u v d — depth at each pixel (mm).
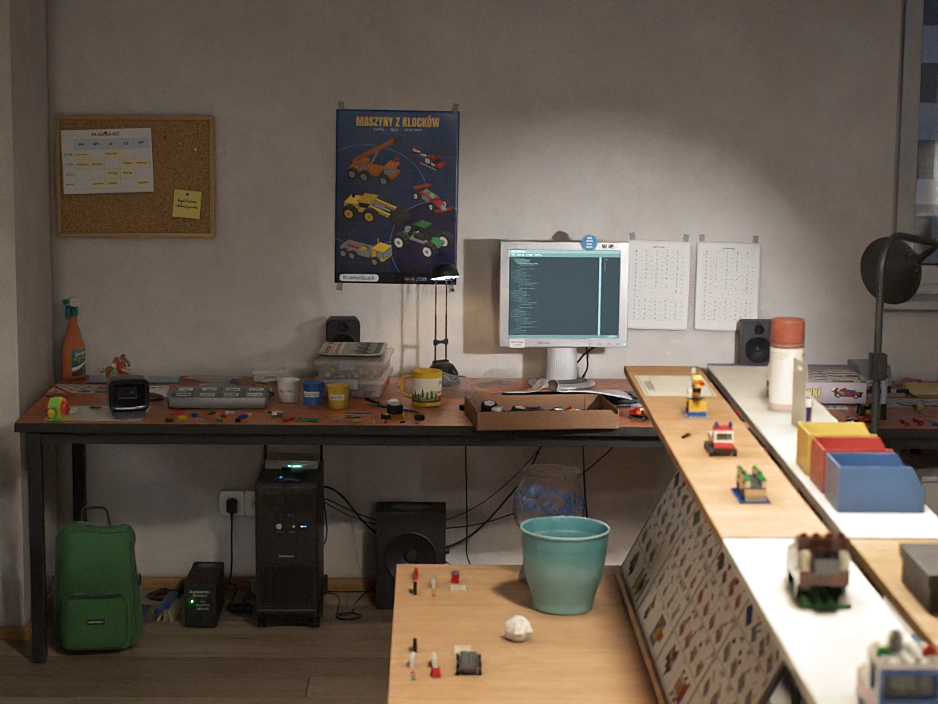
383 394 6512
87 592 6208
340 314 6838
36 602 6104
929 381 6853
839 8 6705
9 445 6280
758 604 2580
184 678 6011
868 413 6213
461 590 4240
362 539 6960
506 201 6787
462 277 6825
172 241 6790
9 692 5866
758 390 4102
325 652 6277
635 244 6813
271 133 6739
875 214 6814
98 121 6713
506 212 6793
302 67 6707
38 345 6564
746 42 6718
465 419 6108
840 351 6885
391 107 6732
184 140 6727
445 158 6759
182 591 6926
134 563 6256
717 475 3313
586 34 6705
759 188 6794
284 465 6615
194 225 6772
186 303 6823
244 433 6003
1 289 6204
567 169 6774
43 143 6623
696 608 3636
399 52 6705
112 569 6220
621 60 6720
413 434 6012
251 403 6241
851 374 6535
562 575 4032
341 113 6731
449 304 6838
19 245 6248
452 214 6788
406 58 6708
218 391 6428
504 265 6612
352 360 6409
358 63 6708
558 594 4051
